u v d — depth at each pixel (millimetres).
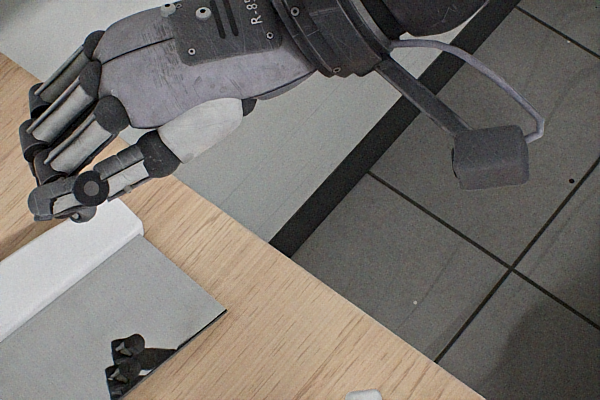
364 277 1510
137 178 533
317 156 1401
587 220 1543
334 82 1316
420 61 1502
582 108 1615
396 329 1480
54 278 677
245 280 693
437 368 670
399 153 1586
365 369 669
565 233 1535
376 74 1405
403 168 1577
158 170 530
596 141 1593
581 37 1665
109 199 533
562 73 1639
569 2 1690
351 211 1550
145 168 531
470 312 1489
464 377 1453
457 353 1466
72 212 564
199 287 682
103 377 659
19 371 661
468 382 1450
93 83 529
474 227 1539
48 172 538
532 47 1658
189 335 669
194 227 707
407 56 1454
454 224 1541
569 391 1445
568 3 1689
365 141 1501
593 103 1619
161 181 721
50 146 550
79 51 545
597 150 1587
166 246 702
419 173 1573
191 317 674
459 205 1553
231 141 1189
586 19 1678
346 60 520
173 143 527
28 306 670
